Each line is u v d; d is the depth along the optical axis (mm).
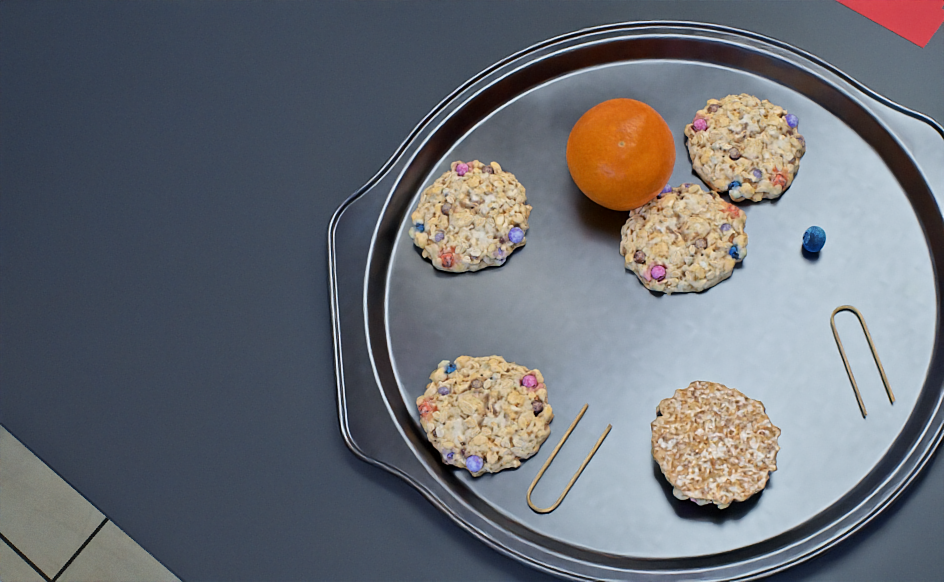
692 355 833
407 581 793
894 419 800
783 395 815
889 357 817
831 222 860
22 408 870
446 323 860
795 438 803
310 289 883
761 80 911
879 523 776
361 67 953
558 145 907
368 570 799
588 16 950
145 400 862
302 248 896
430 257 878
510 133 915
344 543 808
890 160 870
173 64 973
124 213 924
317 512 818
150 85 968
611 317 849
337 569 801
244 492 828
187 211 919
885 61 908
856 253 849
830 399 810
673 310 847
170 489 834
